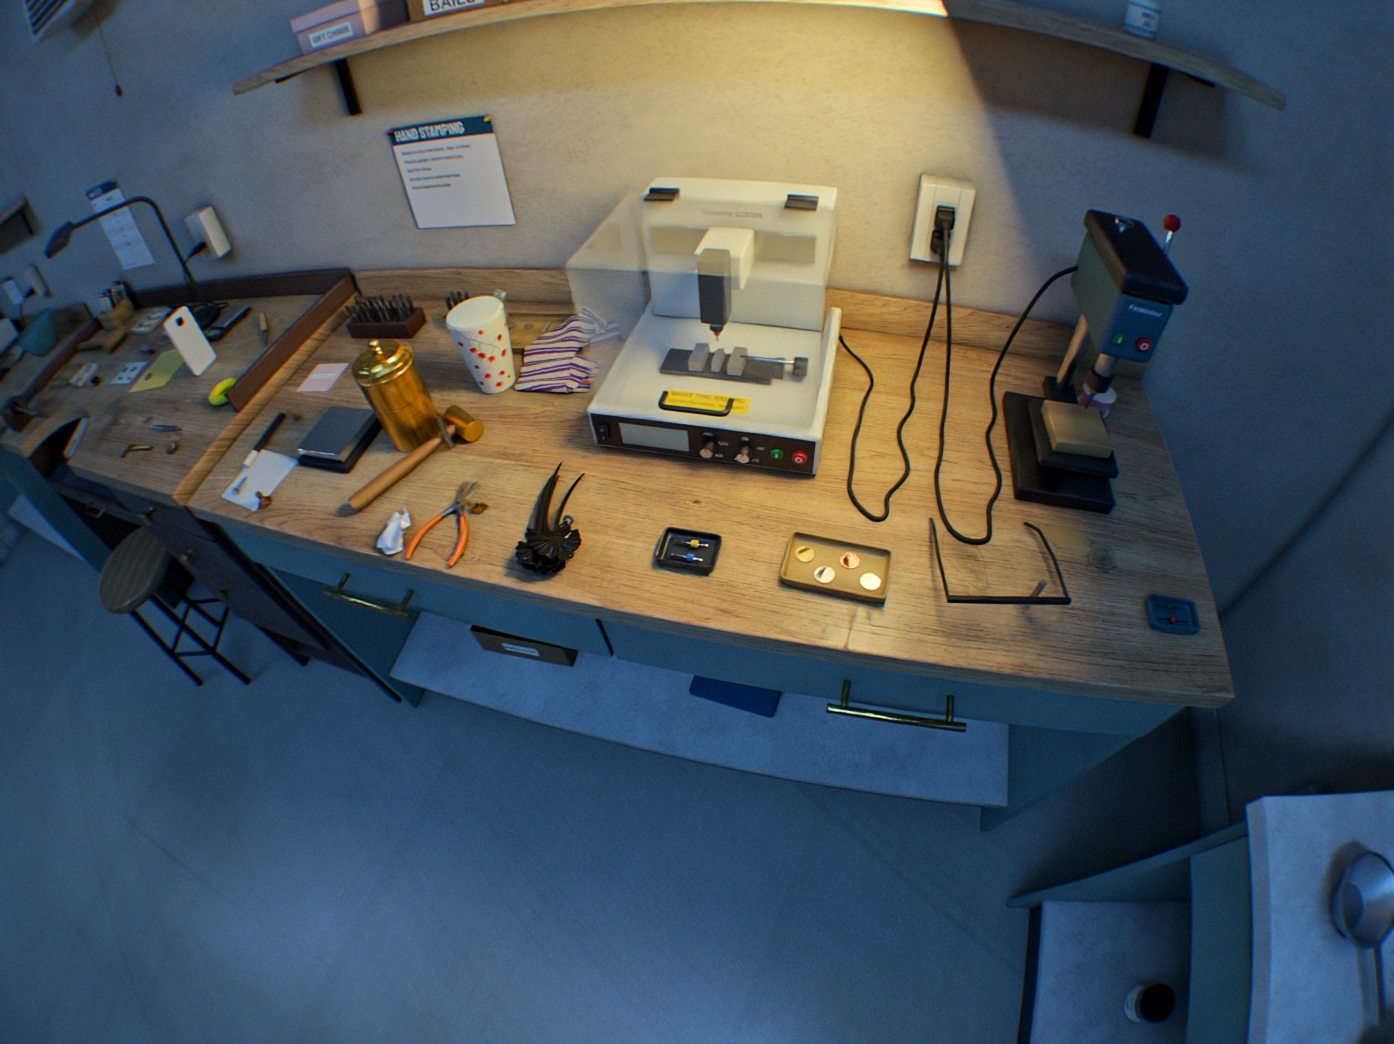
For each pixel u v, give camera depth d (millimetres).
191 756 1352
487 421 870
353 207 978
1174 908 954
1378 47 372
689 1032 1019
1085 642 617
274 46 713
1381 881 359
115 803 1211
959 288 899
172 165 913
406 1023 986
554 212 938
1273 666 1094
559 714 1316
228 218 1024
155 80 739
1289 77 482
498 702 1333
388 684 1376
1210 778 1226
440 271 1057
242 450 861
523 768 1405
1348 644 856
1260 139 567
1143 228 590
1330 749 838
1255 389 863
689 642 716
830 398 879
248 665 1560
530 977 1086
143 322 1205
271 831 1246
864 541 715
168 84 751
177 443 849
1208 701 572
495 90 778
